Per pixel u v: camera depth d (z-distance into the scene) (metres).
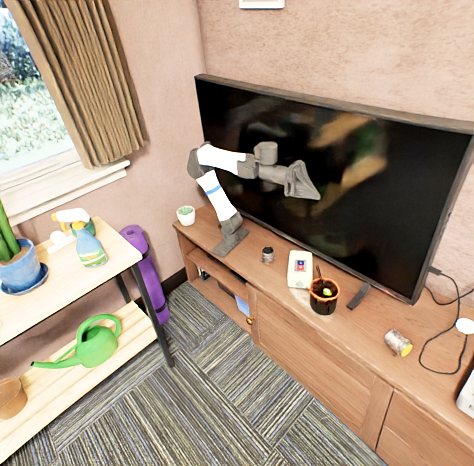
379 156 0.897
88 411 1.539
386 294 1.178
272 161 1.064
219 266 1.661
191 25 1.456
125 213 1.605
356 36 1.024
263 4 1.186
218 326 1.806
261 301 1.298
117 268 1.162
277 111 1.081
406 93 0.996
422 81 0.955
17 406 1.305
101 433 1.464
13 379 1.337
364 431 1.191
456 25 0.865
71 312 1.629
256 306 1.352
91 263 1.150
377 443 1.191
